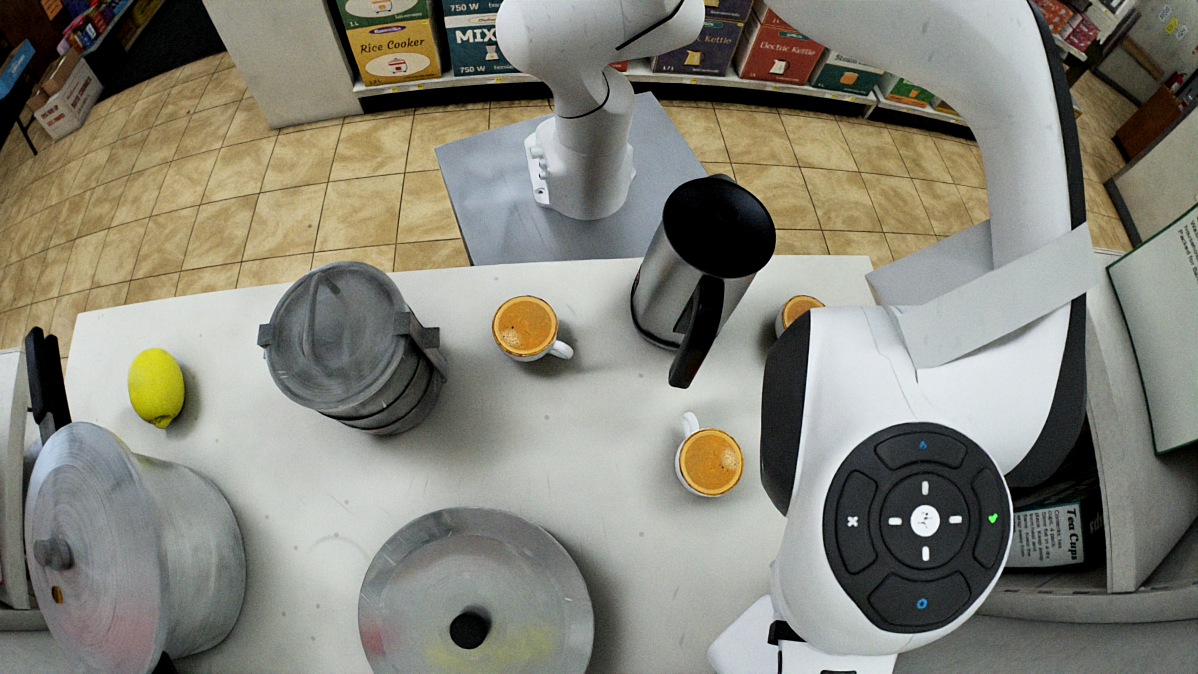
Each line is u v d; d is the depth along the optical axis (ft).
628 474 1.552
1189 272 0.697
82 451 0.839
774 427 0.698
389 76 4.950
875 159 6.082
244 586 1.244
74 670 0.716
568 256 2.467
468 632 1.083
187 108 5.384
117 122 5.247
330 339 1.119
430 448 1.514
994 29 0.402
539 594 1.201
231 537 1.247
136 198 4.771
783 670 0.733
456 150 2.646
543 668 1.131
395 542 1.211
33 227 4.402
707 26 4.814
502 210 2.527
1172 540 0.748
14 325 3.823
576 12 1.414
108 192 4.764
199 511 1.143
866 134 6.254
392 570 1.182
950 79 0.502
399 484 1.463
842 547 0.442
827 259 1.928
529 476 1.519
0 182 4.612
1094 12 3.887
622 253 2.504
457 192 2.543
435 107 5.588
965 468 0.427
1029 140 0.468
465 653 1.125
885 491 0.447
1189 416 0.709
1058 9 3.720
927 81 0.556
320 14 3.942
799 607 0.552
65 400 0.988
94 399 1.375
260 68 4.337
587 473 1.541
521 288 1.740
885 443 0.471
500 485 1.499
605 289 1.771
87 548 0.734
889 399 0.538
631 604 1.408
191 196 4.852
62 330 3.990
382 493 1.446
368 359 1.121
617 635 1.369
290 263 4.672
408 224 4.961
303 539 1.357
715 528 1.515
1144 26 7.090
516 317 1.546
